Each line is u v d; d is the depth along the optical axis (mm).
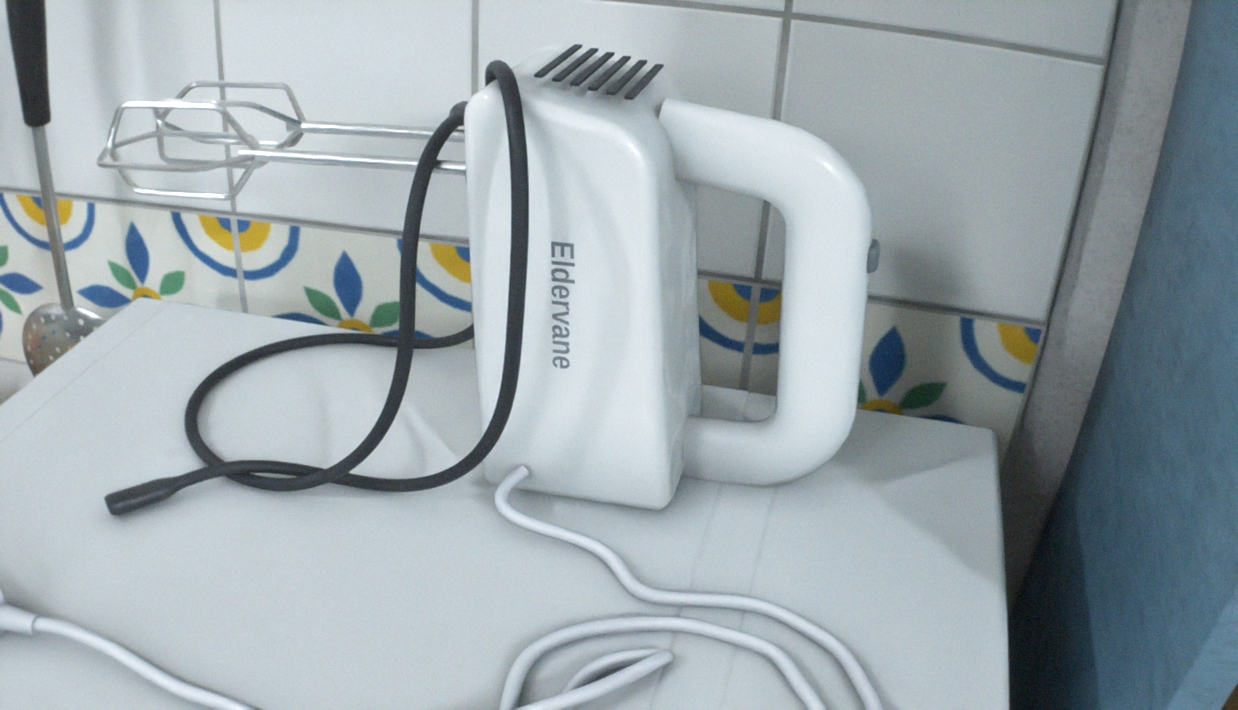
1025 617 596
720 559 417
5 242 680
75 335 616
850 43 492
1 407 481
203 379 515
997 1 464
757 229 553
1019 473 602
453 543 419
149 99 596
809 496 455
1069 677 471
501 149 369
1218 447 345
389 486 439
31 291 697
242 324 565
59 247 590
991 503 453
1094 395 542
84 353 531
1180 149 441
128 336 549
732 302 577
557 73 388
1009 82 482
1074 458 561
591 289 389
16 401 487
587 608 390
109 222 648
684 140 385
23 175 648
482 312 405
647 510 443
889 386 580
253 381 516
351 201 600
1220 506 332
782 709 348
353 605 384
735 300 576
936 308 552
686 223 425
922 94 496
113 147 431
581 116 359
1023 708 543
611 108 370
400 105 563
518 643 372
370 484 441
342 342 549
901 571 413
